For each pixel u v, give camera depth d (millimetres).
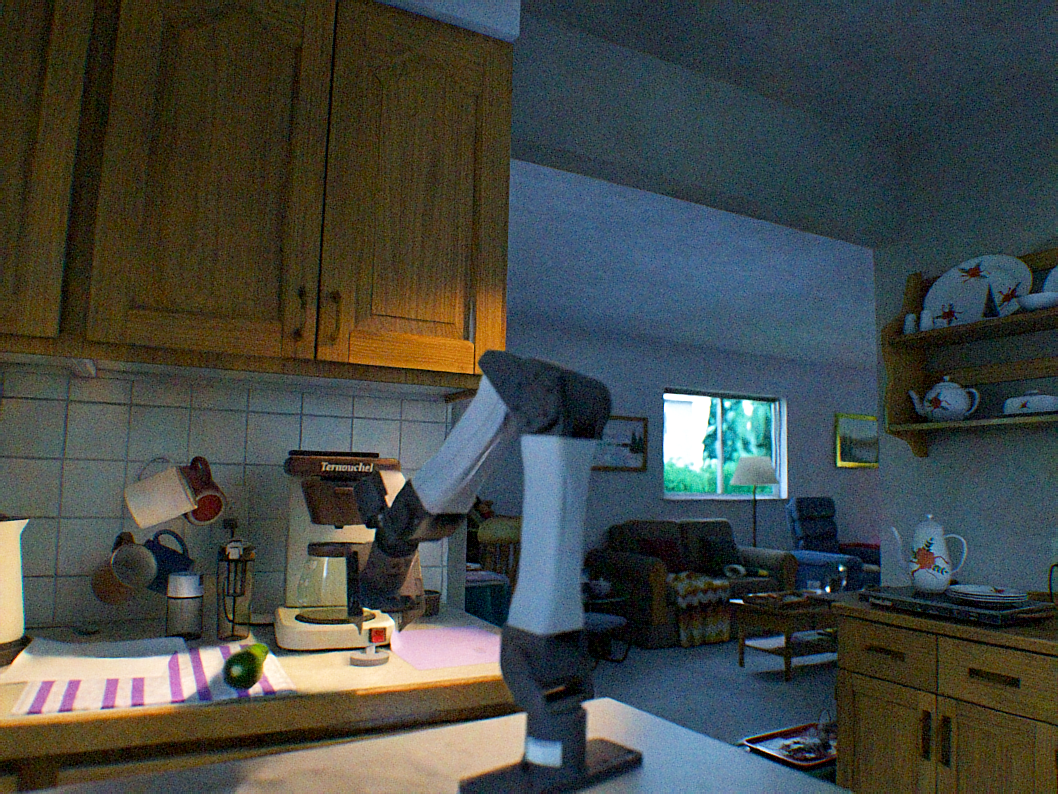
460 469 831
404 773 729
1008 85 2187
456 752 790
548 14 1938
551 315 5591
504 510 5734
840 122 2479
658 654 5105
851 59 2098
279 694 957
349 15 1365
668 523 6050
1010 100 2259
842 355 7021
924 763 1942
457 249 1436
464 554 1739
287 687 977
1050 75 2116
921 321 2316
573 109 1977
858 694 2157
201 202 1223
